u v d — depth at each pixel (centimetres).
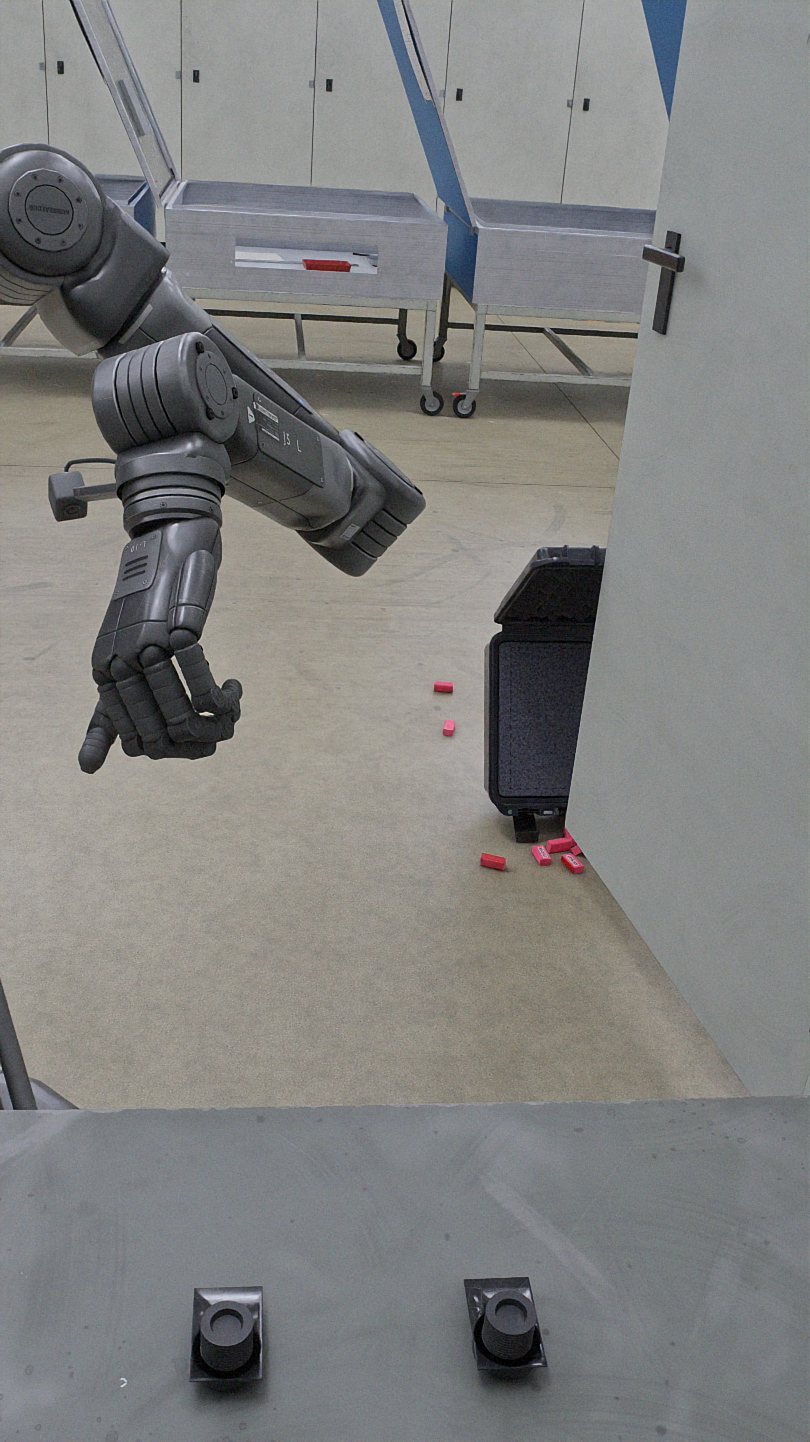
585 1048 196.4
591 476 469.9
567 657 245.6
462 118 779.8
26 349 505.7
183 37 744.3
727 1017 179.9
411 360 625.5
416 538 396.7
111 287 92.0
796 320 152.6
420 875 234.8
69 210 89.1
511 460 481.2
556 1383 53.7
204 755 75.3
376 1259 58.7
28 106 753.6
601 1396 53.3
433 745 279.1
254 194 584.8
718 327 170.1
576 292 512.4
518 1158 64.8
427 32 755.4
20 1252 57.6
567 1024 201.1
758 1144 66.7
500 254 502.6
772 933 167.1
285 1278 57.5
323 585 357.0
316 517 95.1
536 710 245.0
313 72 759.9
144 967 206.2
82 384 539.9
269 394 98.6
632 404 196.1
